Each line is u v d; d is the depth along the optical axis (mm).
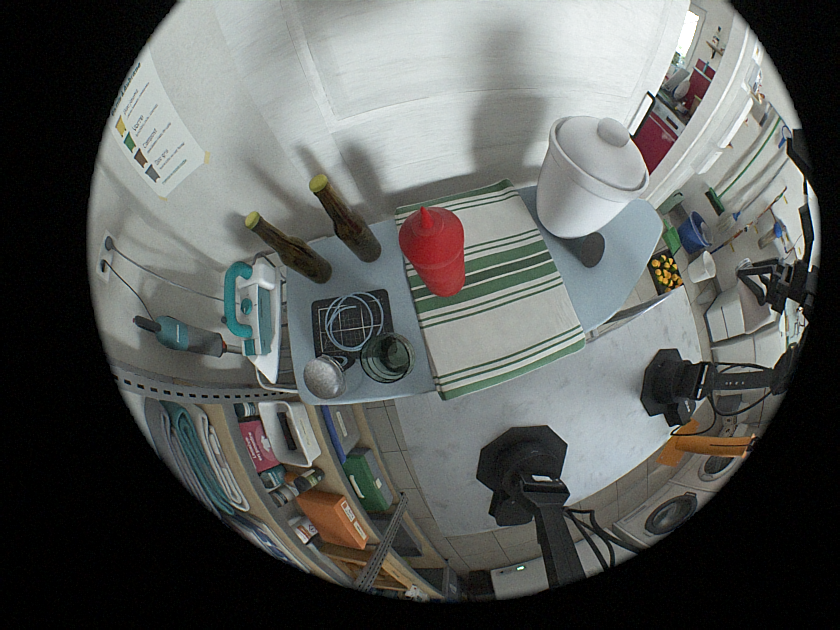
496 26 258
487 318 398
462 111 412
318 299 417
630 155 260
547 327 385
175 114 141
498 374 348
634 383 374
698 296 1159
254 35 133
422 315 402
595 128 284
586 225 358
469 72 337
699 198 1277
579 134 279
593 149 264
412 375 353
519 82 378
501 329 388
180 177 256
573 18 237
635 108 468
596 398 374
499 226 487
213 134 252
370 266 451
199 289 492
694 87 839
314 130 340
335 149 397
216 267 606
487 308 407
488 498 267
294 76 233
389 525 372
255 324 328
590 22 240
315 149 376
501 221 493
